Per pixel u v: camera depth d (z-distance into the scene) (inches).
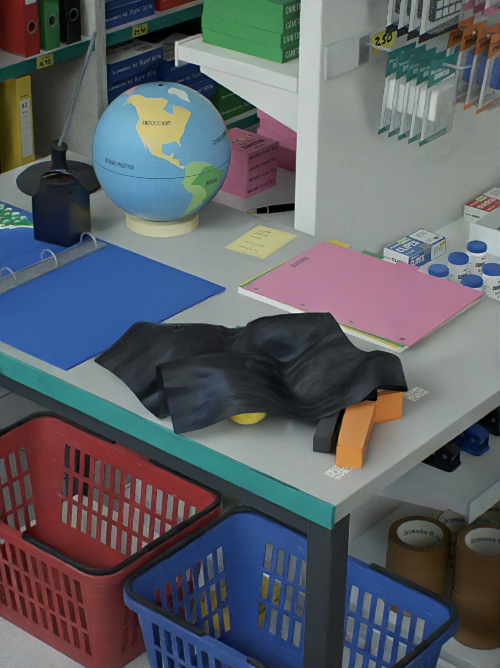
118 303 87.54
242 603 101.89
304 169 95.75
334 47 92.29
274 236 95.81
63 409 82.62
